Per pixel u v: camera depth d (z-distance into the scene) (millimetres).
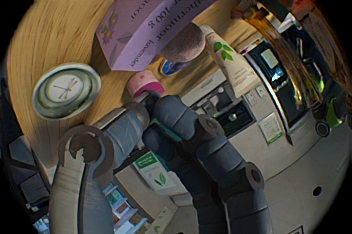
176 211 2279
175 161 64
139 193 1992
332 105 81
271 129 1387
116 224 1113
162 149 65
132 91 194
